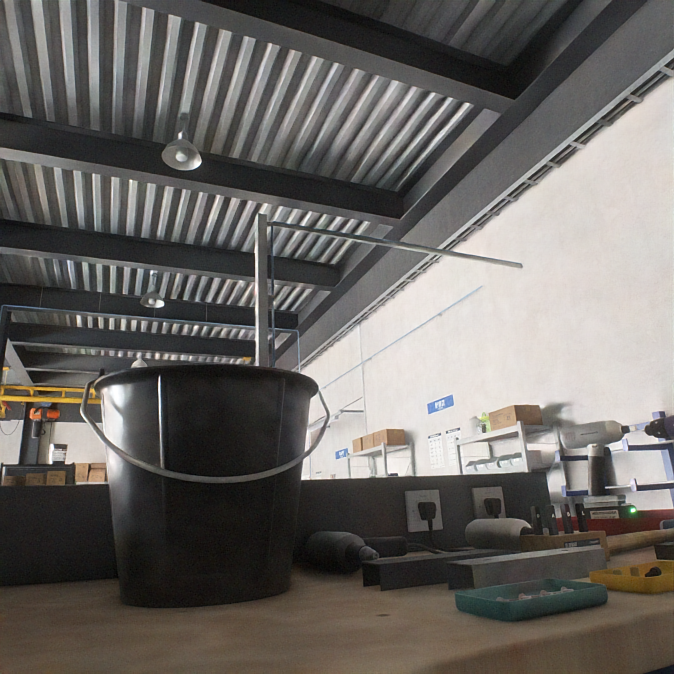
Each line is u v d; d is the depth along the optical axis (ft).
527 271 17.058
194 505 1.887
